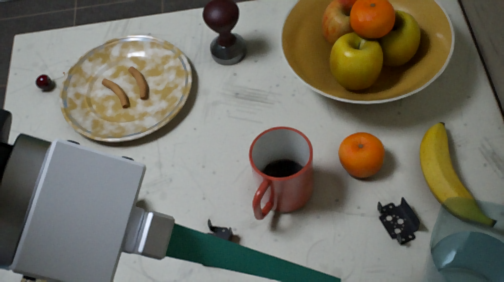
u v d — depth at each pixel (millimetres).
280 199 854
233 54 1033
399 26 934
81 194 285
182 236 290
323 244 857
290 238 867
